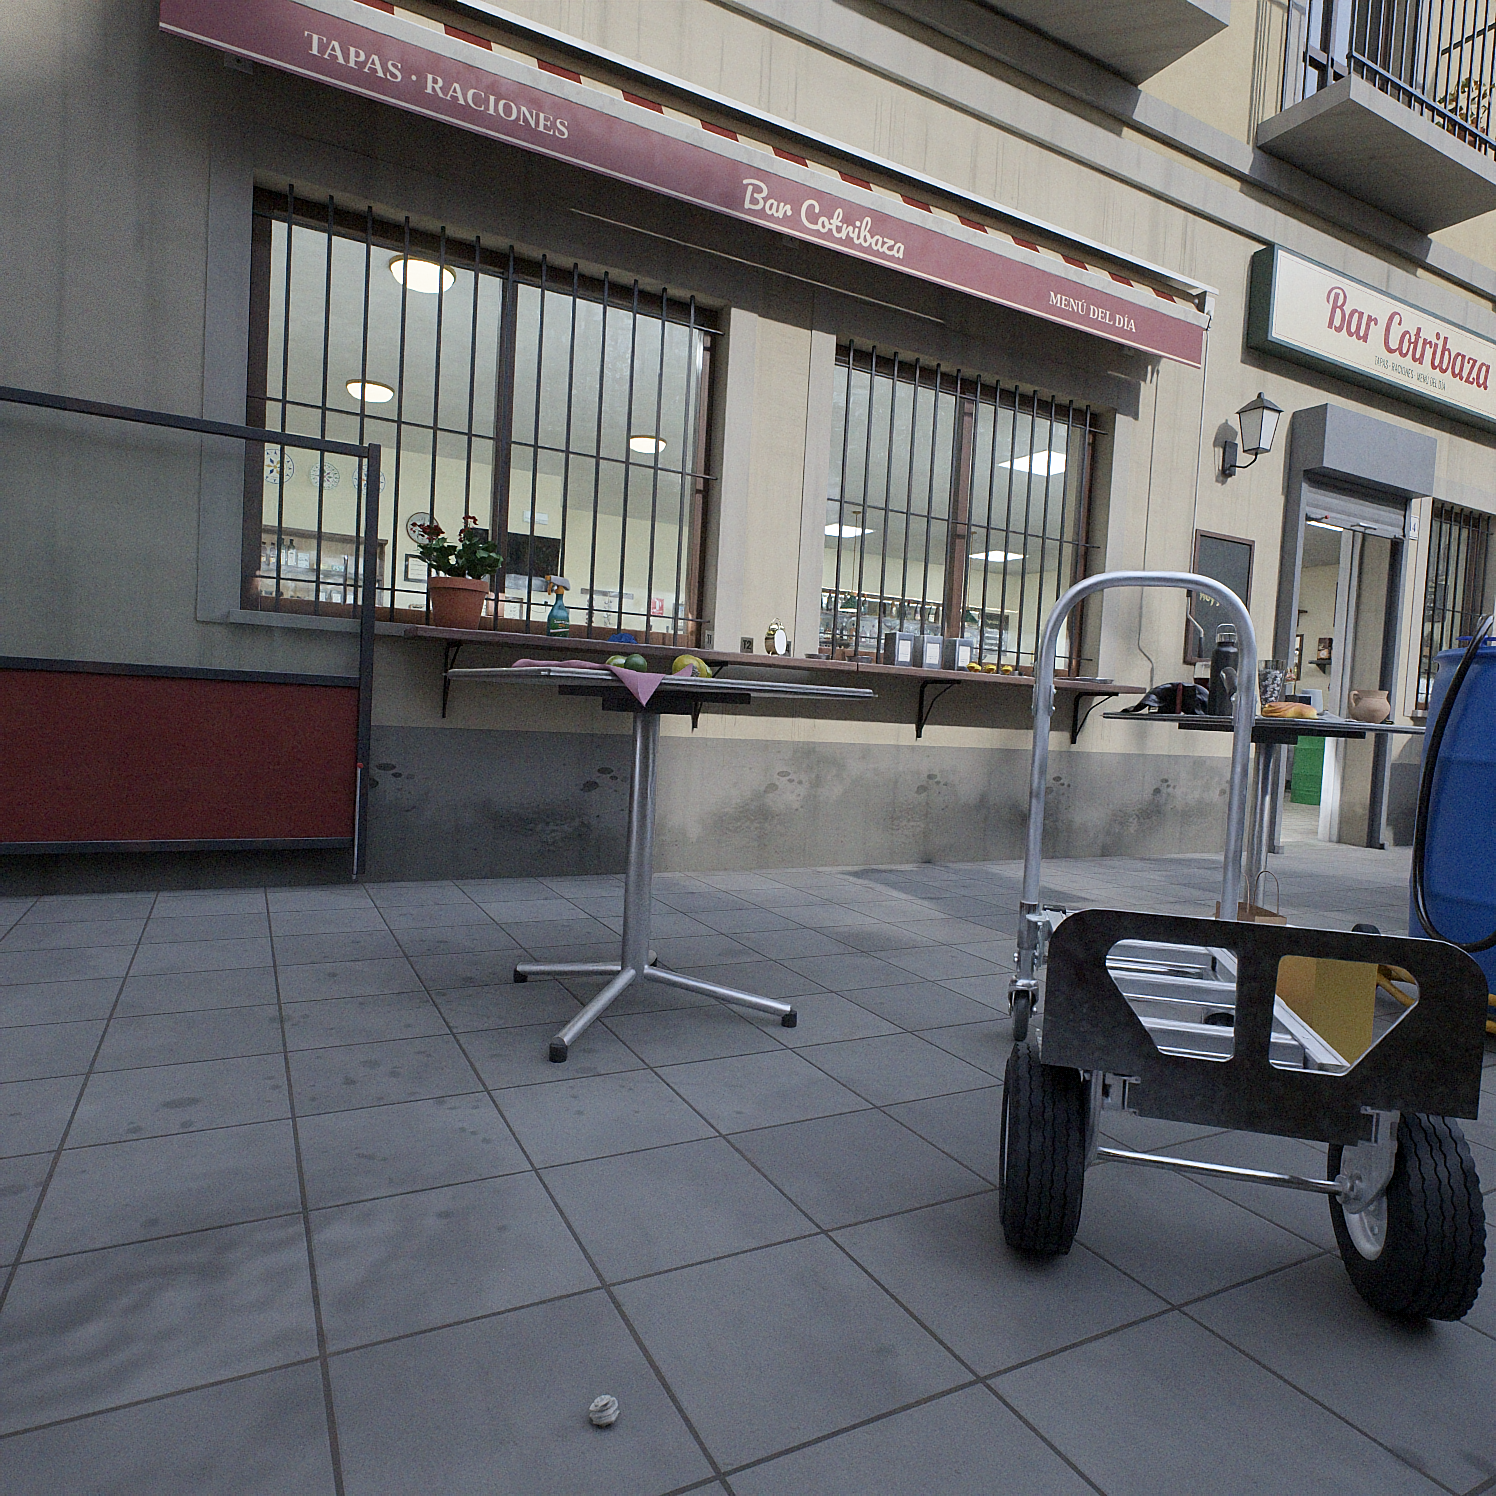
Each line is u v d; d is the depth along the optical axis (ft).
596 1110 5.190
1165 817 17.166
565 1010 6.825
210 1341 3.216
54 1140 4.534
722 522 12.682
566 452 11.782
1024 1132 3.782
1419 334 19.169
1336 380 18.728
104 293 9.412
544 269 11.518
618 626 12.237
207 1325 3.295
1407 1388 3.305
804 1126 5.131
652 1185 4.415
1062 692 15.801
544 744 11.753
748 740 13.084
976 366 14.511
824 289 13.215
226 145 9.794
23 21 8.991
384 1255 3.757
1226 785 17.908
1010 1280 3.817
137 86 9.433
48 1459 2.699
